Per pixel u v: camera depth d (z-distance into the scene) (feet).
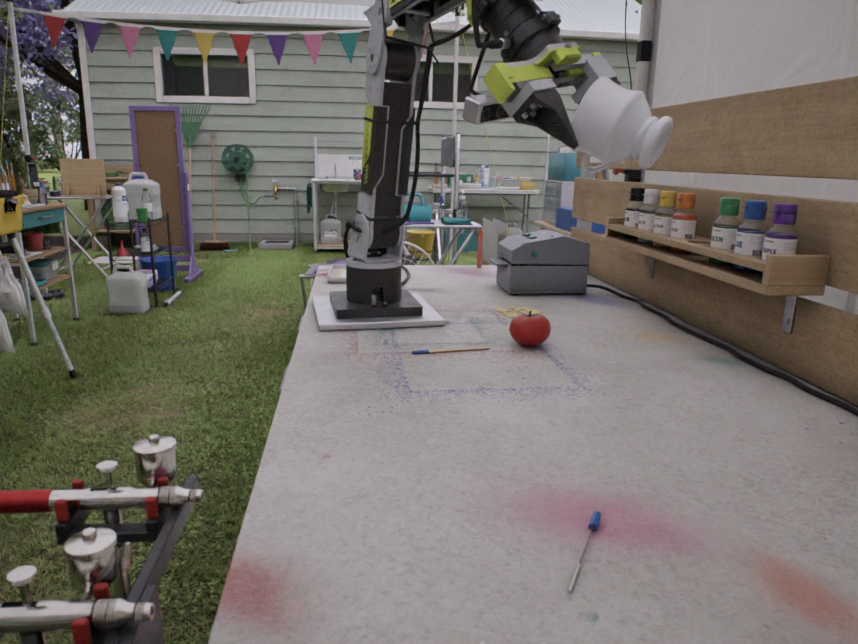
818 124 2.378
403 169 3.118
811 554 1.365
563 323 3.332
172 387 9.067
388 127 3.003
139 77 21.492
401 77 2.947
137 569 5.018
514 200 24.162
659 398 2.285
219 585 4.805
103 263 19.295
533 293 4.012
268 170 22.813
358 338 2.984
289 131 22.543
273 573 1.280
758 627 1.144
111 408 8.227
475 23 1.977
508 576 1.286
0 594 4.638
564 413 2.135
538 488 1.639
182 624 4.448
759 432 2.002
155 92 21.681
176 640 4.290
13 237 8.636
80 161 15.693
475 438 1.930
